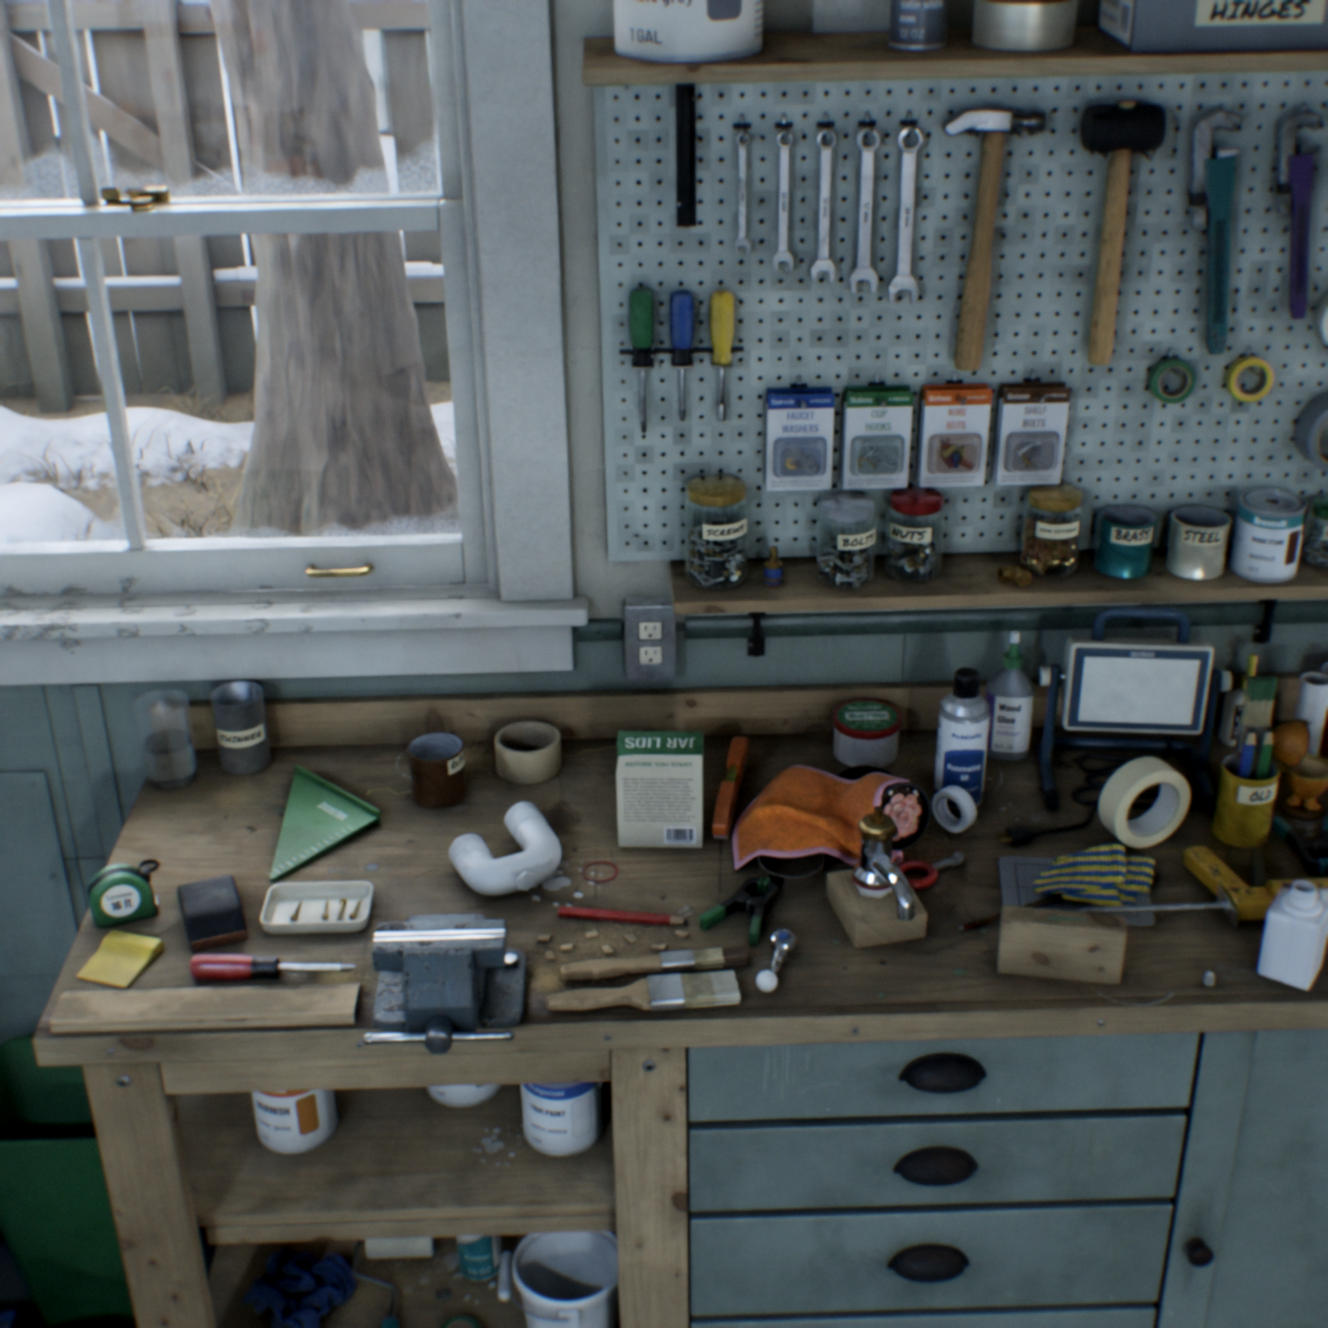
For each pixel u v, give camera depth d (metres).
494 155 2.184
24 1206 2.615
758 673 2.549
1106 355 2.272
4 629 2.430
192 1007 2.021
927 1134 2.166
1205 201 2.195
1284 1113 2.173
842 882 2.183
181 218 2.265
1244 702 2.251
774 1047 2.098
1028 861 2.274
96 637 2.440
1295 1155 2.205
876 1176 2.195
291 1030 2.007
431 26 2.206
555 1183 2.318
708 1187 2.196
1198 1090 2.145
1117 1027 2.033
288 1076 2.099
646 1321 2.300
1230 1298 2.317
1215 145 2.199
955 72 1.946
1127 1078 2.133
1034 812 2.380
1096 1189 2.215
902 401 2.304
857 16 2.140
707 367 2.313
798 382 2.321
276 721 2.541
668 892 2.232
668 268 2.252
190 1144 2.391
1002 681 2.448
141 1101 2.110
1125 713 2.377
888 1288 2.284
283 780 2.481
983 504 2.412
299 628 2.441
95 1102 2.109
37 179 2.295
